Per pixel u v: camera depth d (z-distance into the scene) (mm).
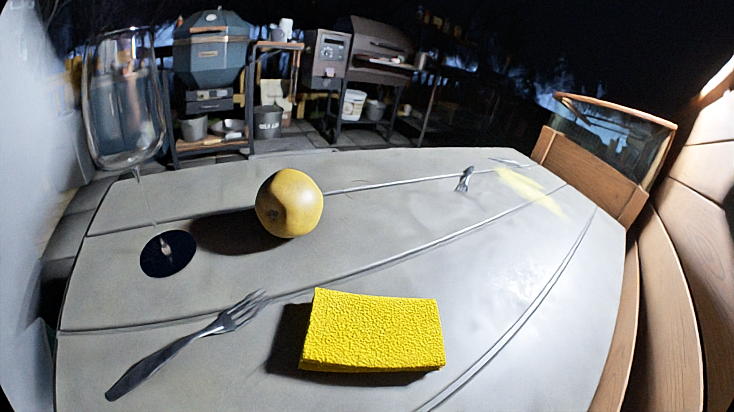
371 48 1711
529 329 211
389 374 163
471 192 464
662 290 204
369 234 304
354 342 165
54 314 299
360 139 2406
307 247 265
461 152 673
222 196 305
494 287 261
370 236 302
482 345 193
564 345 190
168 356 115
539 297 260
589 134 2841
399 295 234
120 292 142
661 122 366
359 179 417
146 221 226
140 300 148
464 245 320
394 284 245
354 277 251
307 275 233
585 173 693
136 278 163
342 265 254
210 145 1408
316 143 2119
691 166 248
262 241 257
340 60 1690
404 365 153
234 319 173
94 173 1046
